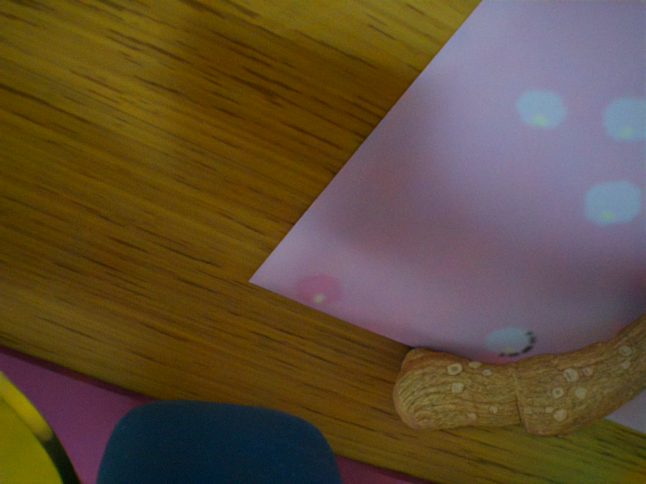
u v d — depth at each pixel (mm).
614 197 167
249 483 58
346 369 213
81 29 135
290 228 173
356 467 247
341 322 198
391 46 139
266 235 174
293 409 228
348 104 149
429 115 150
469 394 186
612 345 181
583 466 260
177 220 171
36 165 158
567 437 244
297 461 62
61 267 181
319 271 183
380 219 171
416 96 147
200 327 199
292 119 151
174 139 154
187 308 193
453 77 144
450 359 194
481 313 195
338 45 139
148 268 182
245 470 59
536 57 141
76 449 196
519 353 208
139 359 209
